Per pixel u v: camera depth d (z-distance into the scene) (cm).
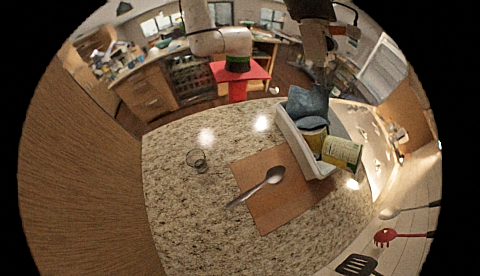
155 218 29.2
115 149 22.0
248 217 29.0
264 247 26.8
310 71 165.7
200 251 26.9
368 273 6.6
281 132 35.2
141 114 126.6
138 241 21.7
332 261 23.3
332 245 25.2
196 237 27.9
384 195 27.1
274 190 30.2
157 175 32.5
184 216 29.4
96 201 13.5
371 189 28.3
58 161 5.1
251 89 159.6
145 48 66.6
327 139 22.3
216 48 31.5
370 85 53.8
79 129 9.7
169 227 28.6
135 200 26.6
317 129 22.5
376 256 10.3
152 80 90.1
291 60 212.1
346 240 25.0
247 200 29.7
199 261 26.1
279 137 34.7
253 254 26.5
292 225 28.0
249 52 38.1
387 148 34.2
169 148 34.7
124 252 15.8
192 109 153.5
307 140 25.2
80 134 10.2
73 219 6.9
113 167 20.6
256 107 38.2
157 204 30.2
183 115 151.1
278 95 159.9
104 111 17.0
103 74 99.4
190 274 25.0
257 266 25.5
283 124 31.1
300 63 173.5
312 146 25.5
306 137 24.7
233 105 38.5
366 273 7.0
